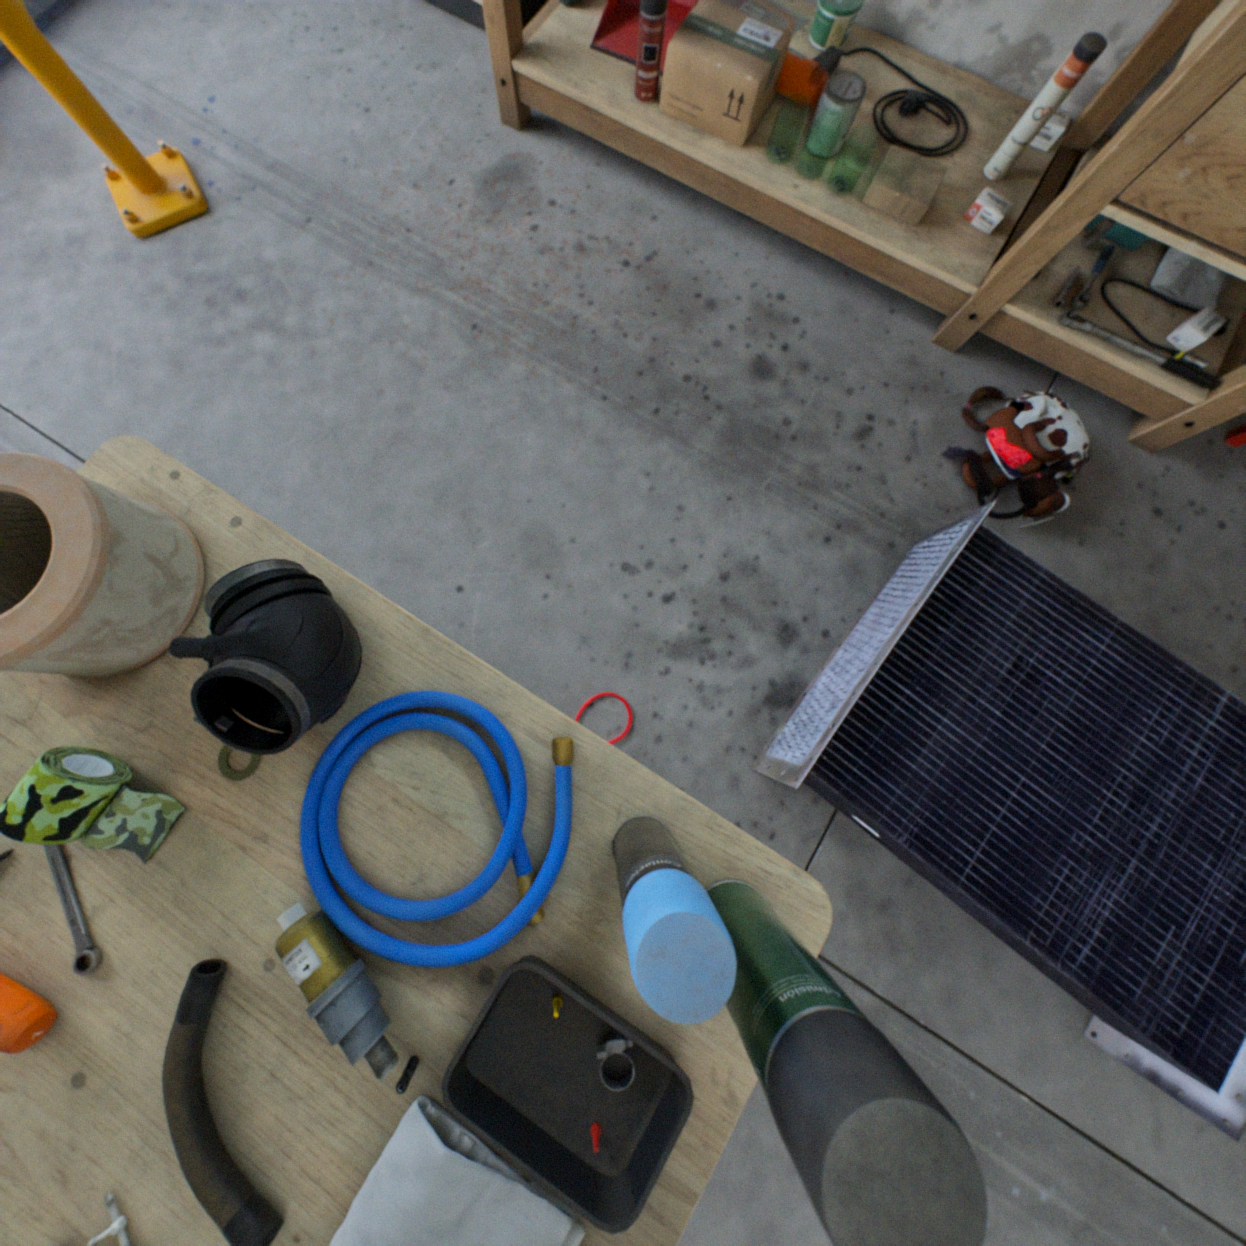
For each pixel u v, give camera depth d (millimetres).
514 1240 317
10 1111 341
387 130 1401
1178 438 1136
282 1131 339
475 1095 330
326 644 334
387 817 379
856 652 986
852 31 1259
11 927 364
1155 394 1096
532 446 1206
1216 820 849
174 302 1289
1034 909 822
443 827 378
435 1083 344
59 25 1481
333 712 367
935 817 851
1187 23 977
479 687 398
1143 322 1089
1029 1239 894
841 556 1150
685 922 209
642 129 1211
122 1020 352
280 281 1301
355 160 1380
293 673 319
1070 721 881
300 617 329
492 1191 320
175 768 386
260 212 1345
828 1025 204
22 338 1268
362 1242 314
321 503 1177
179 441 1210
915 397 1231
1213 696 894
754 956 268
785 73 1163
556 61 1241
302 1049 349
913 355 1255
